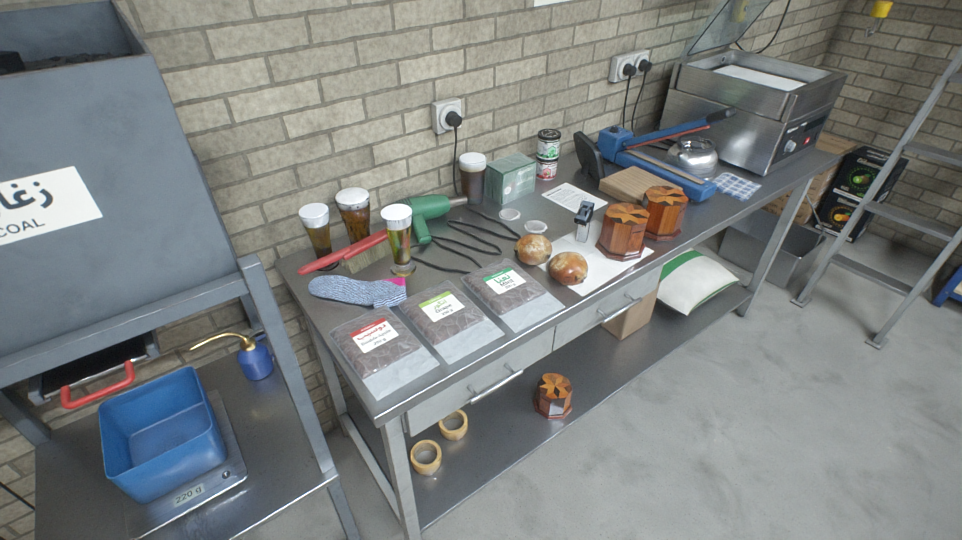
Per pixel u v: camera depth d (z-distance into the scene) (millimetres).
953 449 1760
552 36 1505
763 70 1811
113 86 549
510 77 1491
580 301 1182
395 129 1348
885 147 2635
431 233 1422
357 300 1185
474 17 1314
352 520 1275
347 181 1343
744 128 1631
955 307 2339
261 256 1306
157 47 945
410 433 1071
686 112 1781
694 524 1568
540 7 1424
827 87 1567
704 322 2062
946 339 2179
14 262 579
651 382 2015
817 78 1680
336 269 1294
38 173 549
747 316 2312
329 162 1282
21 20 780
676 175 1576
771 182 1632
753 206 1527
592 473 1709
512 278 1201
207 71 1015
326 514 1610
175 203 651
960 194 2454
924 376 2019
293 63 1105
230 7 981
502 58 1437
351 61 1180
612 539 1536
